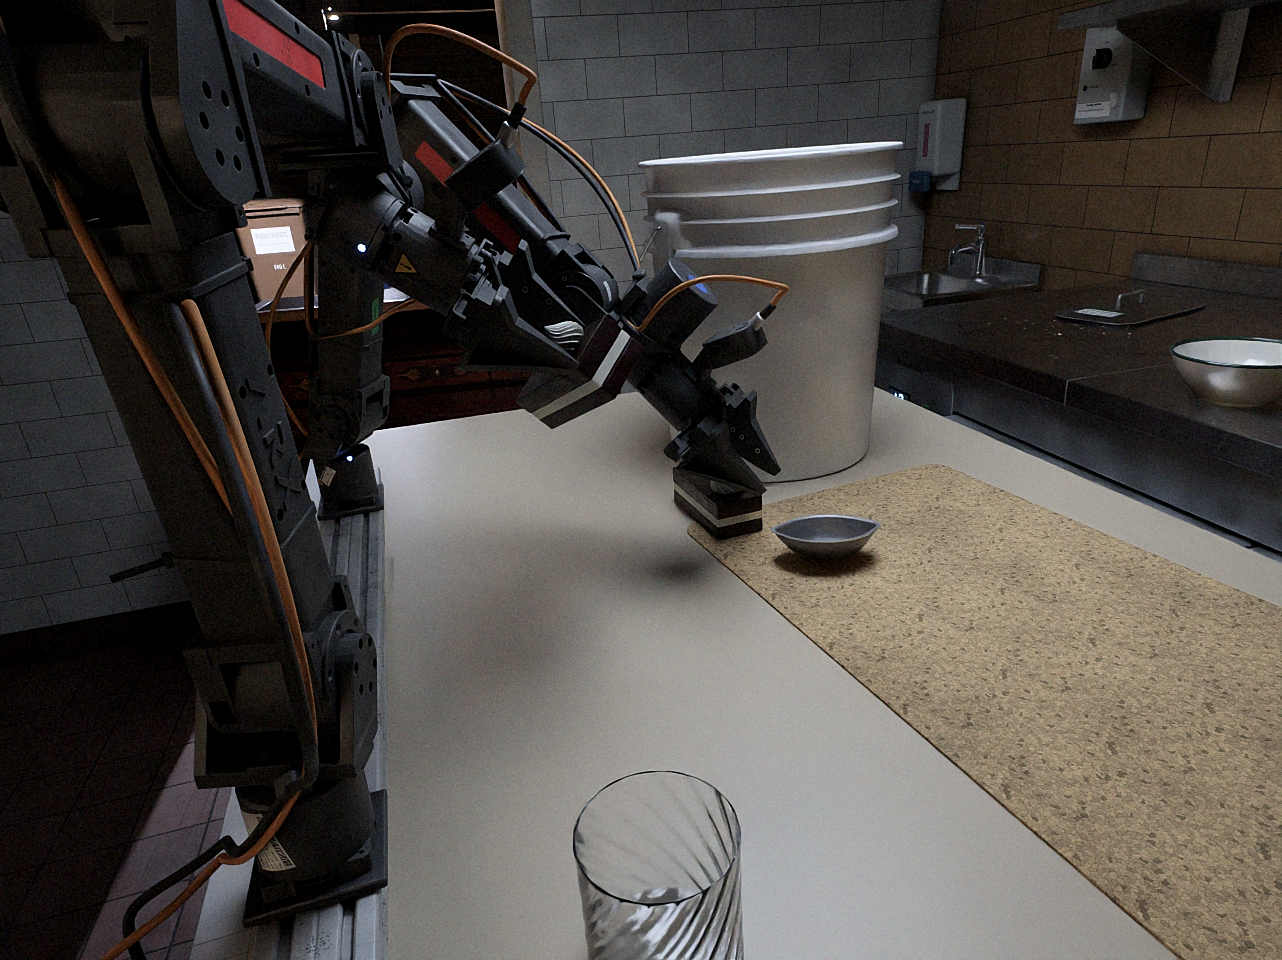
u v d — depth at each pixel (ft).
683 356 2.552
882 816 1.634
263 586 0.901
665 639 2.258
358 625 1.493
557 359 1.942
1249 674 1.959
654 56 7.489
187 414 1.094
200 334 1.020
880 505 2.946
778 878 1.515
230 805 1.808
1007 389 4.637
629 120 7.621
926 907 1.443
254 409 1.186
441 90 2.553
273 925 1.388
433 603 2.532
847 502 2.989
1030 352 4.628
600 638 2.285
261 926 1.388
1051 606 2.272
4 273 6.781
